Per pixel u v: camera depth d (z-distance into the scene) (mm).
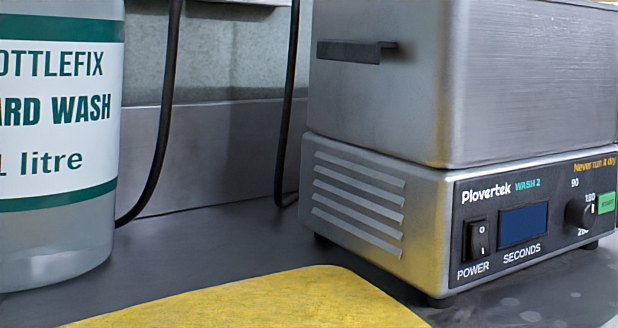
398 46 326
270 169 512
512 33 328
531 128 343
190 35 480
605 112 401
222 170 479
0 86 294
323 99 386
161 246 379
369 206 338
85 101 321
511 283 348
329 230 373
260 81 528
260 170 505
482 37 310
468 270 306
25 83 299
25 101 299
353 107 358
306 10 562
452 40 299
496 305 317
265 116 506
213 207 471
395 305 306
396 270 319
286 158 523
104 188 337
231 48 507
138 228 412
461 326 292
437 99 300
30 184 301
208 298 303
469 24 303
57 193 310
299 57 558
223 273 342
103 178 335
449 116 299
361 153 351
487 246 306
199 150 464
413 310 307
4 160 295
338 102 371
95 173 329
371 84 344
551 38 354
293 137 528
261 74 529
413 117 313
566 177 368
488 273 318
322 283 329
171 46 367
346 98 364
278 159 440
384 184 331
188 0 478
